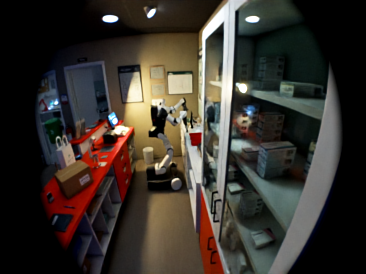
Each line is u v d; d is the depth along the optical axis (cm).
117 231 190.3
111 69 289.0
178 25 239.0
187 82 316.3
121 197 201.8
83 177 129.9
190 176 198.2
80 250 107.3
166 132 348.7
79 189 126.9
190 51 297.8
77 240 107.6
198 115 344.9
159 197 249.2
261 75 72.8
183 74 310.0
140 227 197.7
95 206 138.9
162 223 204.0
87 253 132.0
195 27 253.2
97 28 207.5
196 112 341.9
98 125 244.7
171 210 224.5
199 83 298.9
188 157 206.2
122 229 193.6
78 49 265.7
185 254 164.8
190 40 290.8
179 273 146.0
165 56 295.1
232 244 78.0
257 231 58.7
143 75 301.6
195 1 152.7
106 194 167.4
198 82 320.4
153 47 286.6
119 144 219.8
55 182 136.5
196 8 172.0
